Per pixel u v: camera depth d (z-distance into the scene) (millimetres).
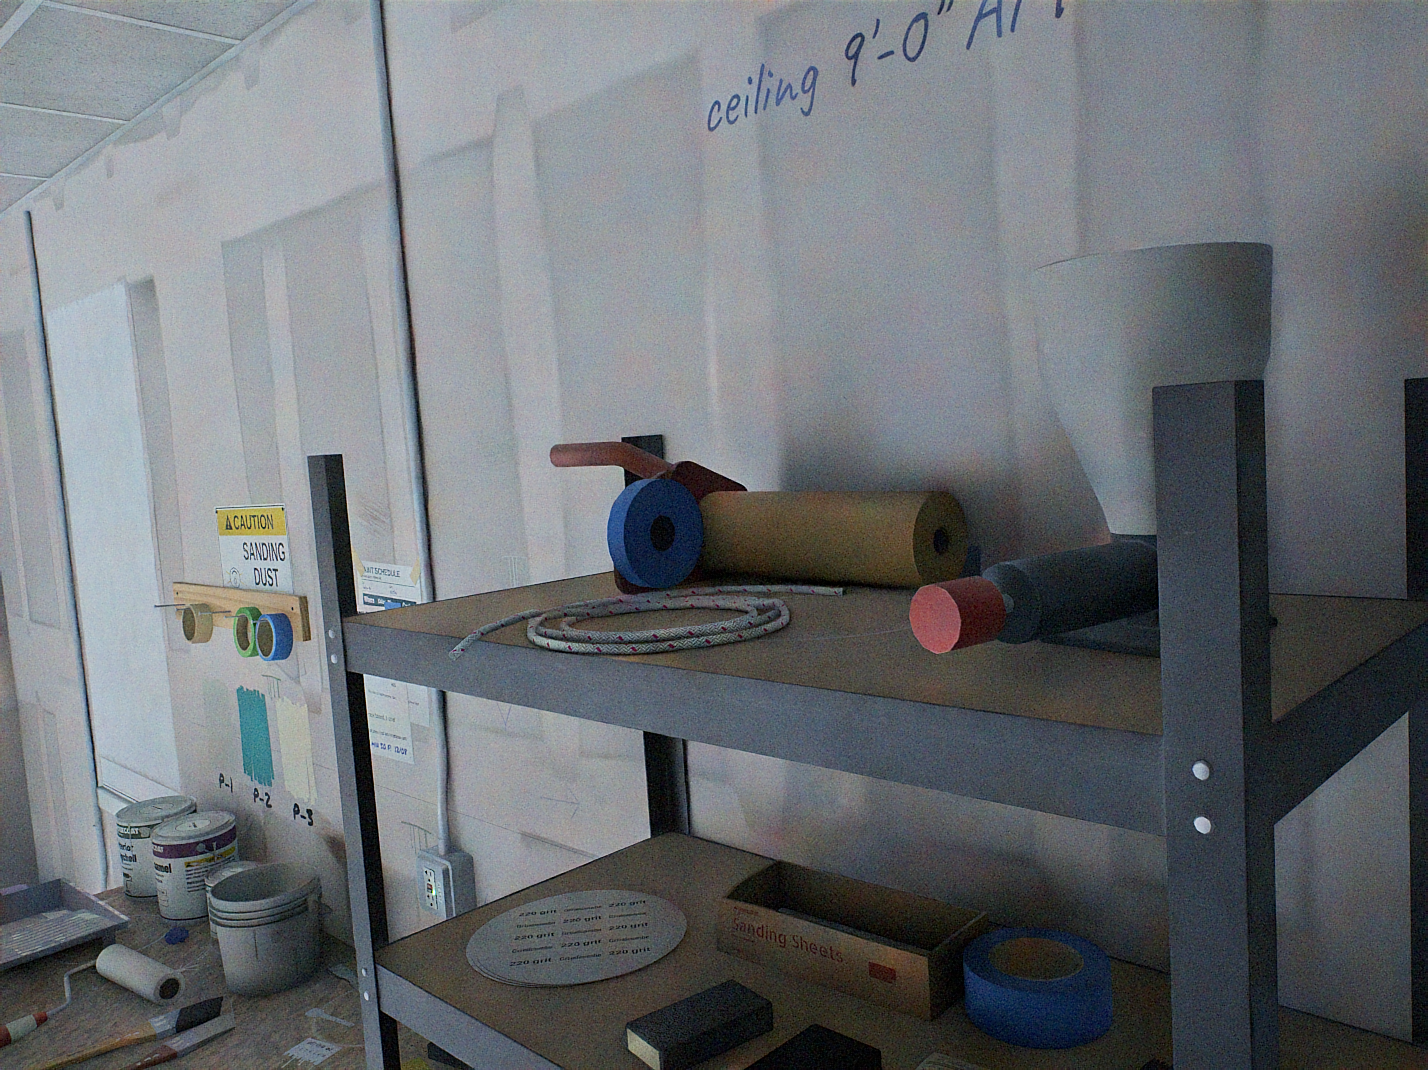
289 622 2214
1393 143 841
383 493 1953
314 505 1135
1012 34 1044
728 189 1312
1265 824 535
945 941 997
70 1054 1855
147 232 2573
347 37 1869
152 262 2573
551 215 1547
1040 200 1042
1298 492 914
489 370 1690
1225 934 529
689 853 1411
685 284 1380
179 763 2810
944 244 1120
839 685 701
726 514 1207
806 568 1138
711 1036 940
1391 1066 866
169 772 2862
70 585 3243
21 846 3881
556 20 1493
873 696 664
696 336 1377
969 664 737
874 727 666
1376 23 840
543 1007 1046
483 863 1855
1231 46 913
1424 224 832
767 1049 949
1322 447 898
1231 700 515
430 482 1842
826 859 1320
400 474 1904
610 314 1484
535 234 1575
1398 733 882
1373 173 852
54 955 2278
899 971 990
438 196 1734
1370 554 882
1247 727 515
